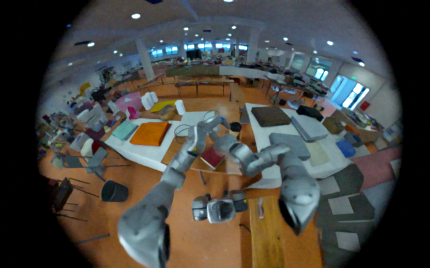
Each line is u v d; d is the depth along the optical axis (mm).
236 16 2142
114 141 546
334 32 908
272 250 304
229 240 611
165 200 142
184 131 655
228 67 2838
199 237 625
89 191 620
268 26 2542
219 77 4317
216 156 499
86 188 625
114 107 836
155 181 1009
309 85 2047
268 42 5973
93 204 531
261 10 1451
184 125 699
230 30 4172
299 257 352
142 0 678
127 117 783
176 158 245
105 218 491
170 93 2917
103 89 2528
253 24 2321
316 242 404
